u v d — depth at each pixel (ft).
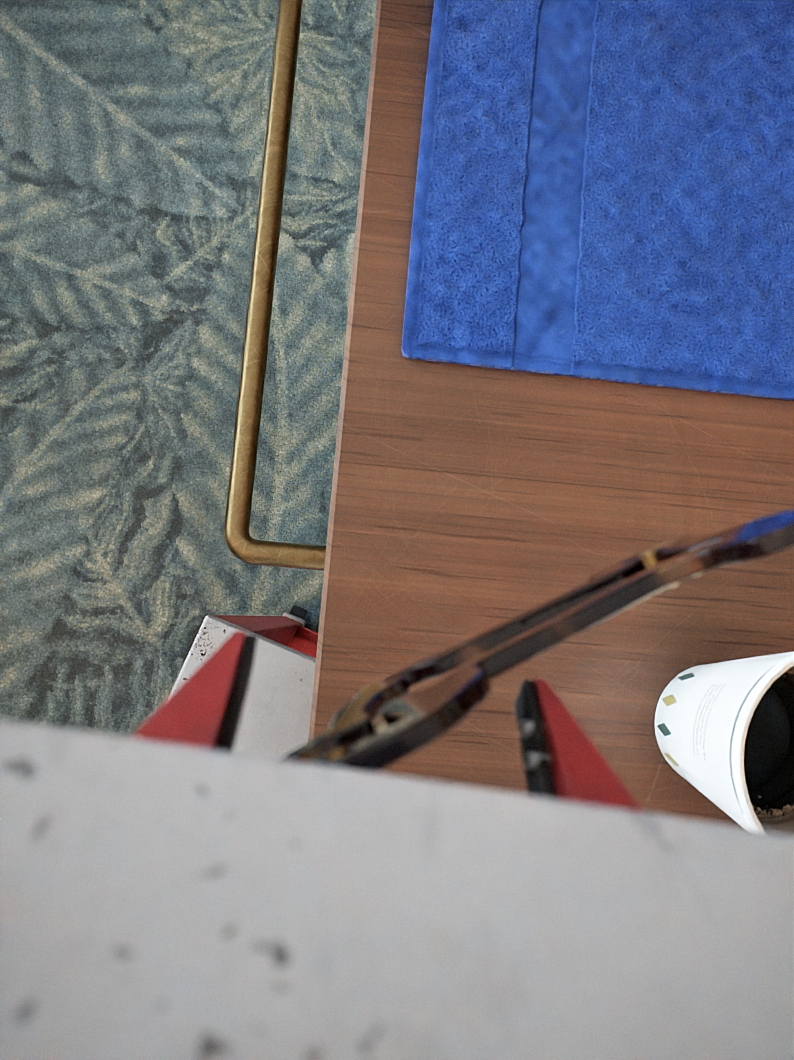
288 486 4.257
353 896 0.208
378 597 1.286
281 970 0.189
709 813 1.291
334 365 4.348
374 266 1.345
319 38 4.544
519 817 0.241
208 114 4.444
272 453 4.269
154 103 4.426
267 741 1.547
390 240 1.352
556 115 1.385
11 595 4.085
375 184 1.360
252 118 4.462
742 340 1.368
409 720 0.348
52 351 4.235
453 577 1.299
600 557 1.322
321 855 0.216
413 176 1.367
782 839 0.255
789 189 1.405
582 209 1.371
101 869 0.201
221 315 4.328
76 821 0.210
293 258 4.395
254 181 4.424
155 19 4.478
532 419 1.338
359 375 1.323
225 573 4.182
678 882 0.233
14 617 4.074
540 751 0.395
